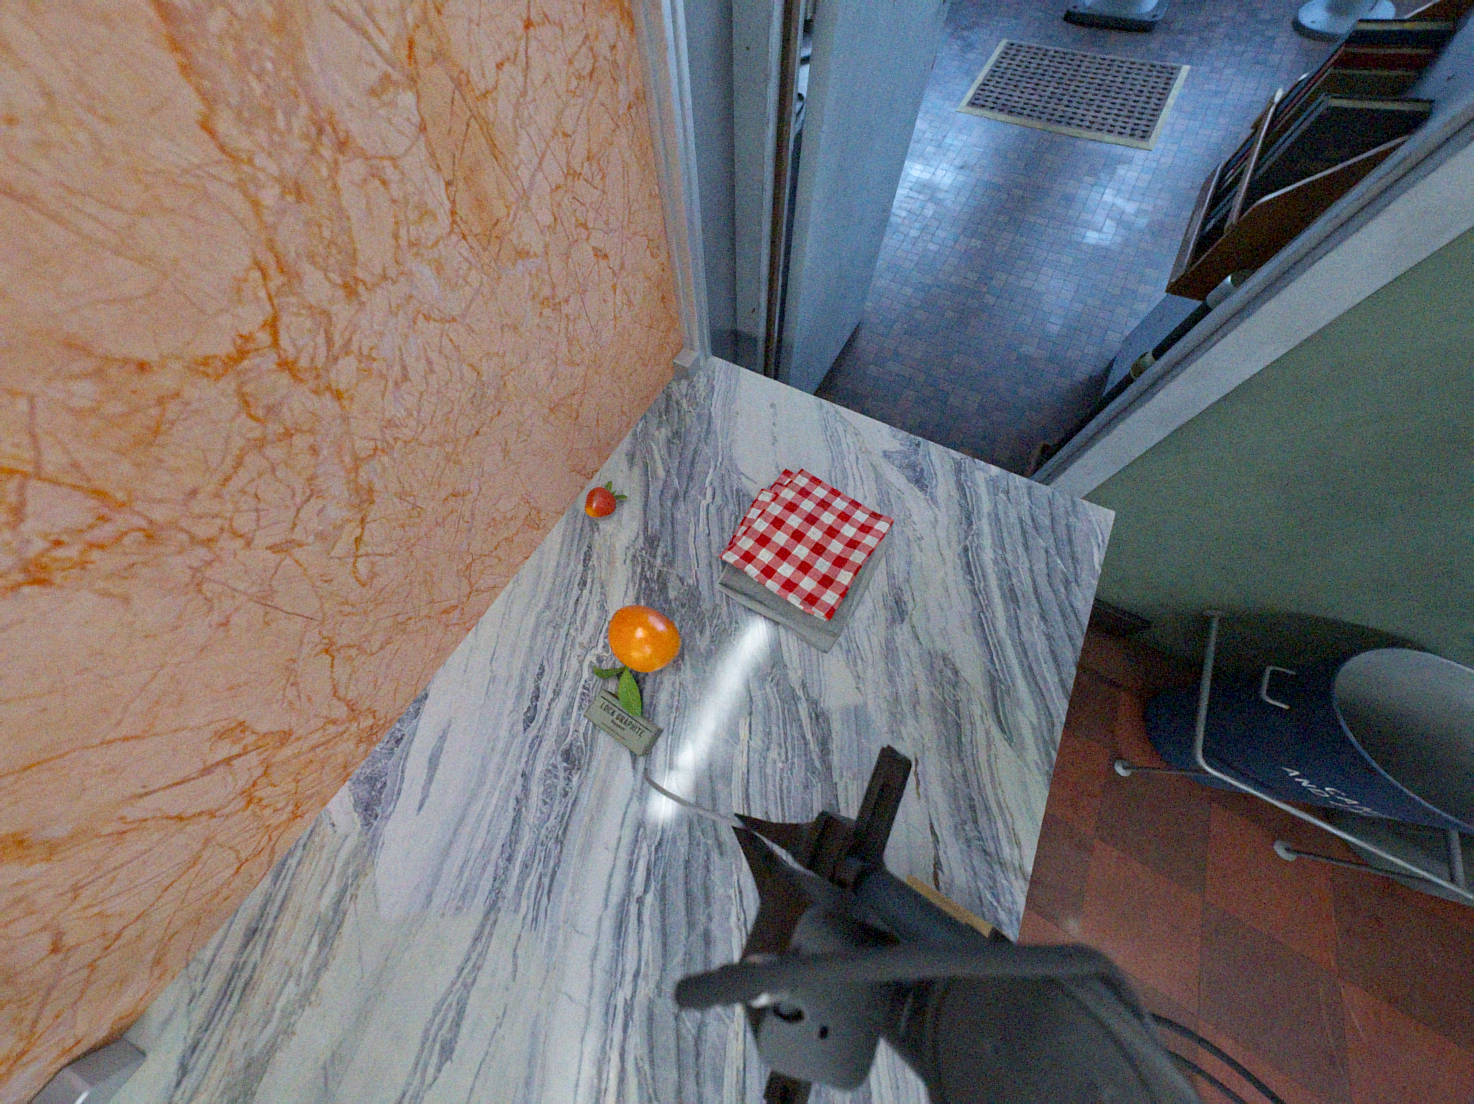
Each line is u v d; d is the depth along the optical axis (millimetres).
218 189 213
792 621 474
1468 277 549
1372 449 704
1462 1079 985
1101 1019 118
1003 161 2269
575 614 490
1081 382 1704
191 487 244
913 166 2268
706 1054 351
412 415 325
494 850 403
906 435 584
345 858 403
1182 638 1220
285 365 254
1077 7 2736
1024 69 2566
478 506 416
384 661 401
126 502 229
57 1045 332
